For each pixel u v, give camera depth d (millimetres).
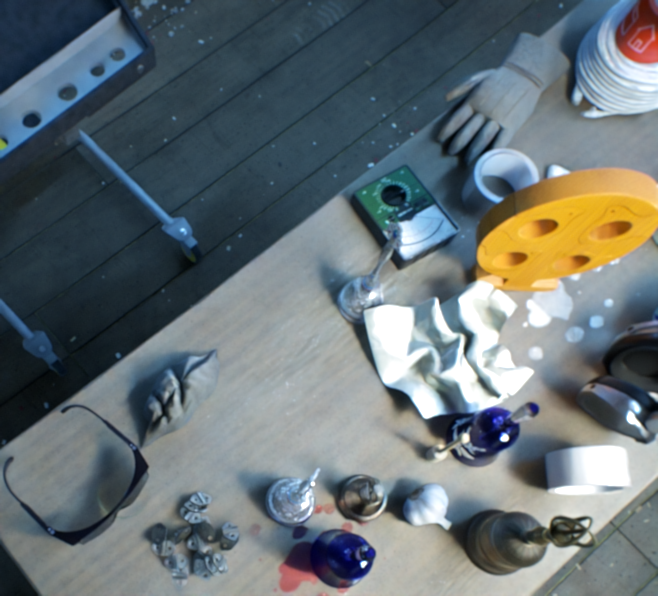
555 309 921
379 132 1881
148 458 857
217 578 820
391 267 933
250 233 1794
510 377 859
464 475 859
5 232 1780
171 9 1974
